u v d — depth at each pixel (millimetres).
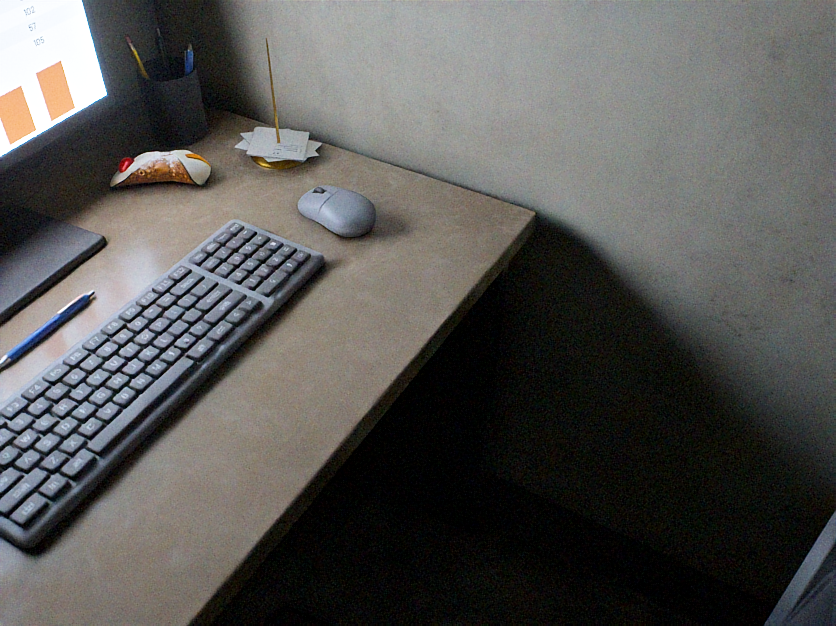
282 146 1102
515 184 1054
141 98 1243
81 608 617
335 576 1447
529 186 1044
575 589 1434
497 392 1319
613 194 986
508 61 954
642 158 937
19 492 671
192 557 650
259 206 1026
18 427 719
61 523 673
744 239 930
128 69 1208
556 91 944
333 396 783
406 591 1427
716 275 977
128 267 930
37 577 636
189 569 642
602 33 875
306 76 1133
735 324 1004
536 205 1056
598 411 1222
